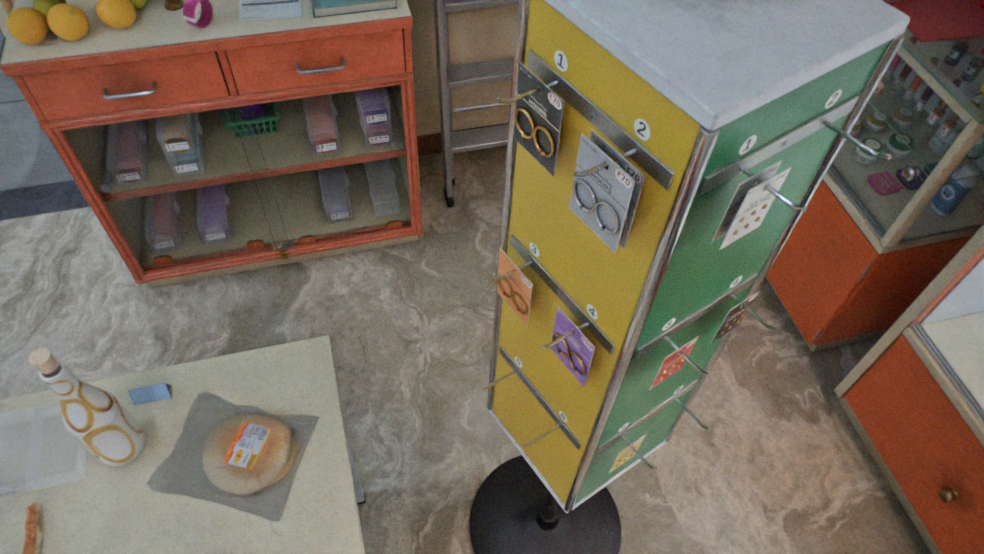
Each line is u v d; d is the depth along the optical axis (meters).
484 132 2.383
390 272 2.347
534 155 0.760
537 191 0.834
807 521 1.901
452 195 2.502
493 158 2.686
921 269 1.922
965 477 1.653
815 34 0.611
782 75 0.575
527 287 0.910
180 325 2.196
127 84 1.649
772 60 0.587
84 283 2.277
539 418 1.178
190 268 2.190
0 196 2.484
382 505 1.886
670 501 1.920
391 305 2.269
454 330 2.221
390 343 2.185
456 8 2.017
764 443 2.031
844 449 2.029
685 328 0.904
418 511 1.879
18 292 2.247
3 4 1.784
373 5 1.691
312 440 1.180
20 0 1.675
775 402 2.111
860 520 1.908
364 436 2.000
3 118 2.720
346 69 1.769
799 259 2.112
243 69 1.696
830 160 0.763
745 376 2.160
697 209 0.654
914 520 1.901
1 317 2.190
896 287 1.972
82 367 2.097
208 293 2.271
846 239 1.897
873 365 1.885
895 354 1.799
